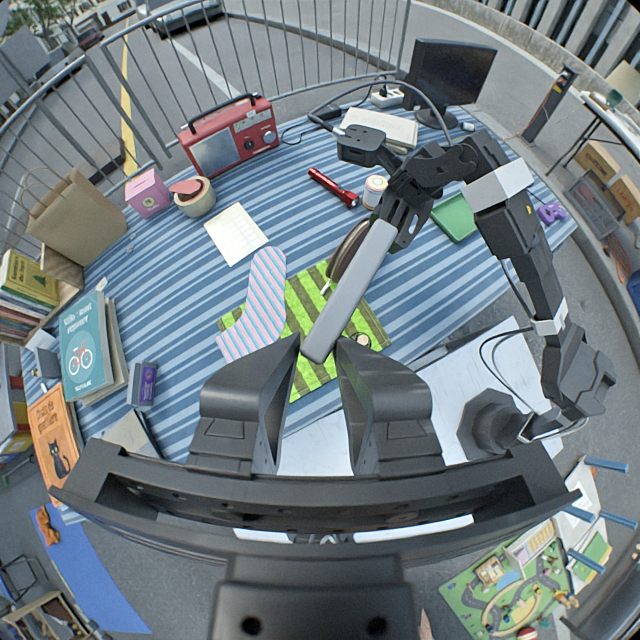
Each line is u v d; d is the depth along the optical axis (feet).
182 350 1.550
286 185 1.848
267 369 0.286
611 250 3.704
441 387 1.935
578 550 2.277
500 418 1.584
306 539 1.292
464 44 1.164
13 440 2.895
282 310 1.561
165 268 1.717
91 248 1.695
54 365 1.510
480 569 2.592
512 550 2.536
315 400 1.435
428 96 1.689
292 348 0.396
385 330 1.518
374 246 0.437
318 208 1.770
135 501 0.191
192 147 1.529
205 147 1.594
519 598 2.281
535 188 1.794
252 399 0.229
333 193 1.803
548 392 0.743
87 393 1.313
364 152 0.745
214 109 1.403
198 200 1.657
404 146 1.834
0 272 1.164
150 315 1.627
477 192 0.591
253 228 1.749
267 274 1.644
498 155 0.532
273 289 1.599
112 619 2.339
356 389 0.292
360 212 1.747
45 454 1.236
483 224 0.613
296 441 1.892
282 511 0.179
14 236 5.606
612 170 3.566
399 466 0.190
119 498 0.170
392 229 0.442
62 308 1.693
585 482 2.757
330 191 1.810
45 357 1.441
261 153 1.975
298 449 1.874
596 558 2.001
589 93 2.133
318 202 1.787
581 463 2.892
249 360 0.310
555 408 0.994
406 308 1.547
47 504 3.181
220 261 1.698
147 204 1.741
